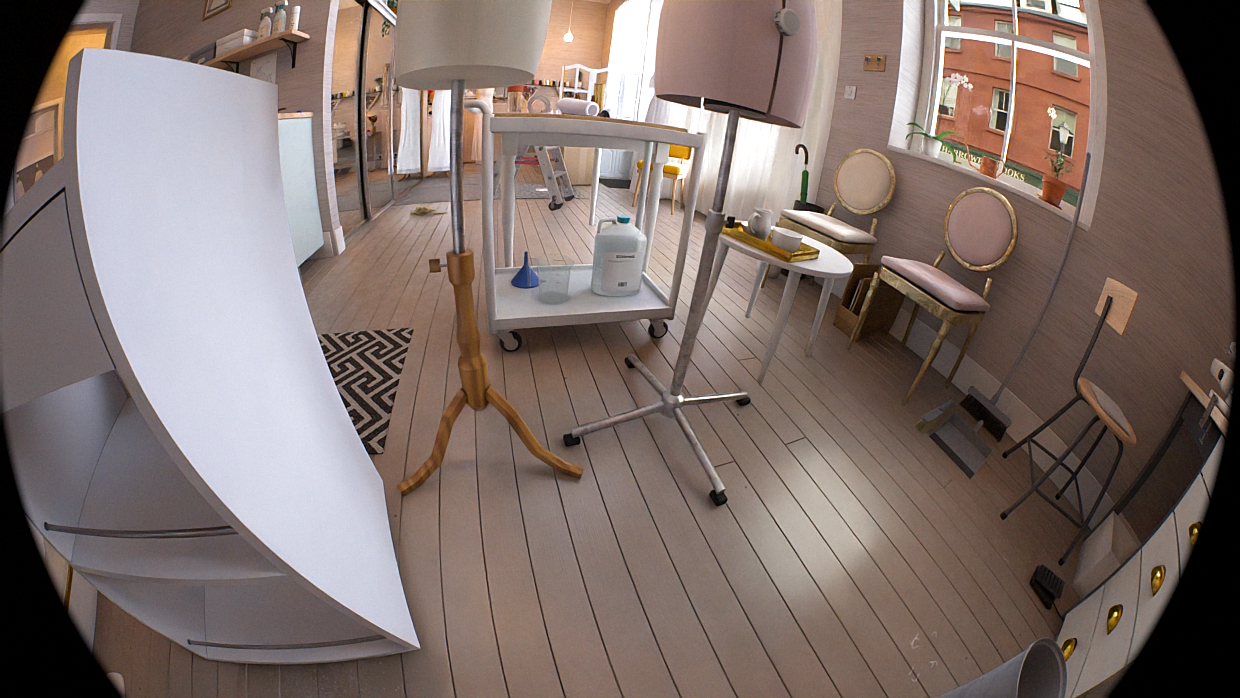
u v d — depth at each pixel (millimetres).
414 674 332
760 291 1858
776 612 499
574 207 3093
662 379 1128
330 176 1579
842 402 1087
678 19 428
